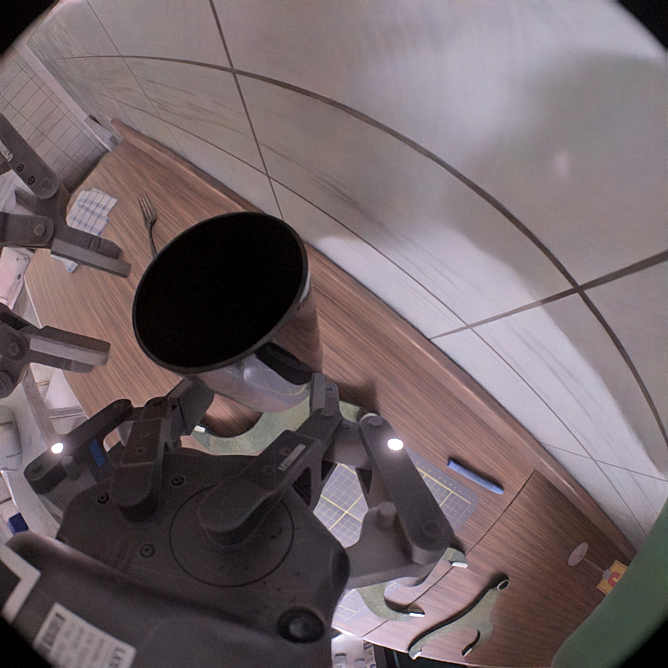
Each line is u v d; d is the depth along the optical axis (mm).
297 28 54
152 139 303
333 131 102
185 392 110
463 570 271
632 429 91
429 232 124
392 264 184
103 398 301
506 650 229
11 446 311
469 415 303
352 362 311
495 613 252
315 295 321
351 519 283
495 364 189
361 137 95
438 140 73
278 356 89
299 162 144
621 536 210
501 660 223
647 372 64
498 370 193
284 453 74
